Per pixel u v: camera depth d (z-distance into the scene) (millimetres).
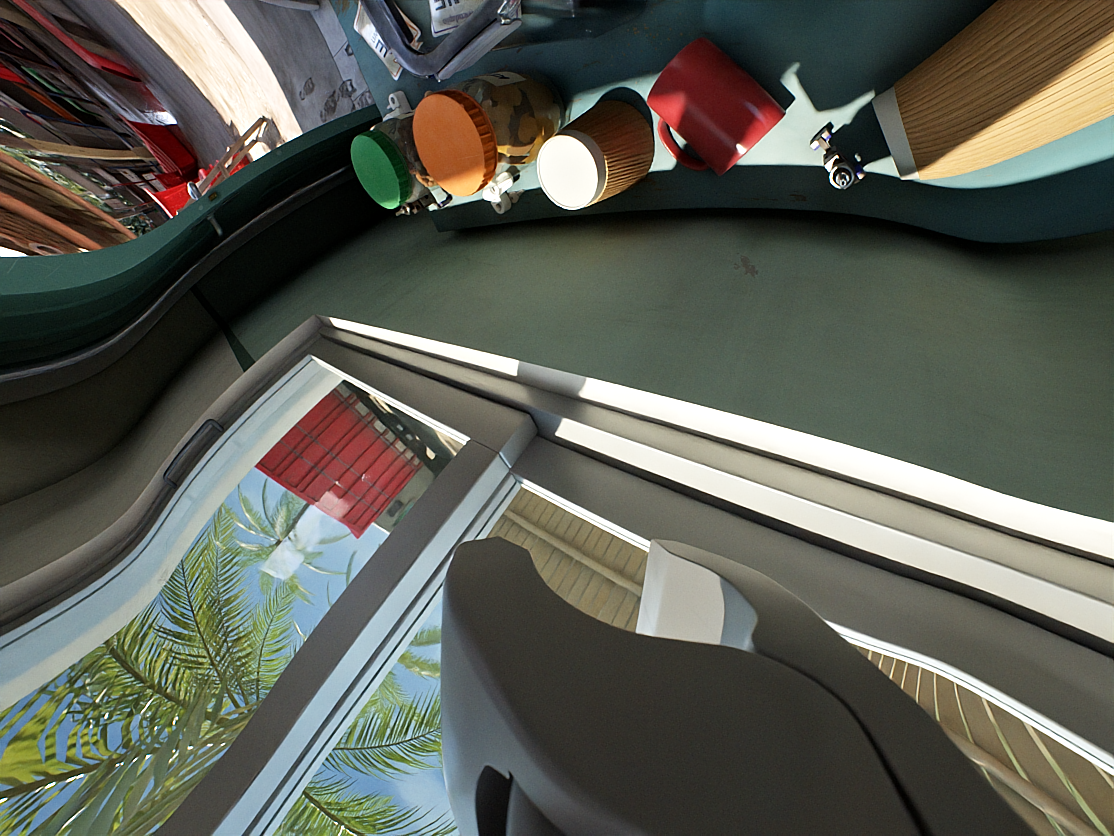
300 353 584
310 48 1074
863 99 179
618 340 256
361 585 213
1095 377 117
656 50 248
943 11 138
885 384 162
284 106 1524
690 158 311
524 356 278
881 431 146
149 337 835
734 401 187
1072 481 94
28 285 342
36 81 4968
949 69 122
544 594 71
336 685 178
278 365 562
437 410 324
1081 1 105
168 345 916
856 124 200
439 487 255
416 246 711
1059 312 146
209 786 131
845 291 222
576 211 443
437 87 390
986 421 123
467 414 306
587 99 320
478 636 54
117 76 2637
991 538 110
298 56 1139
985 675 105
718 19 194
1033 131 119
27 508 568
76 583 323
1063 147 148
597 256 377
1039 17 108
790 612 67
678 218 396
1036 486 96
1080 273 162
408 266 605
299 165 759
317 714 165
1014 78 112
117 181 5303
